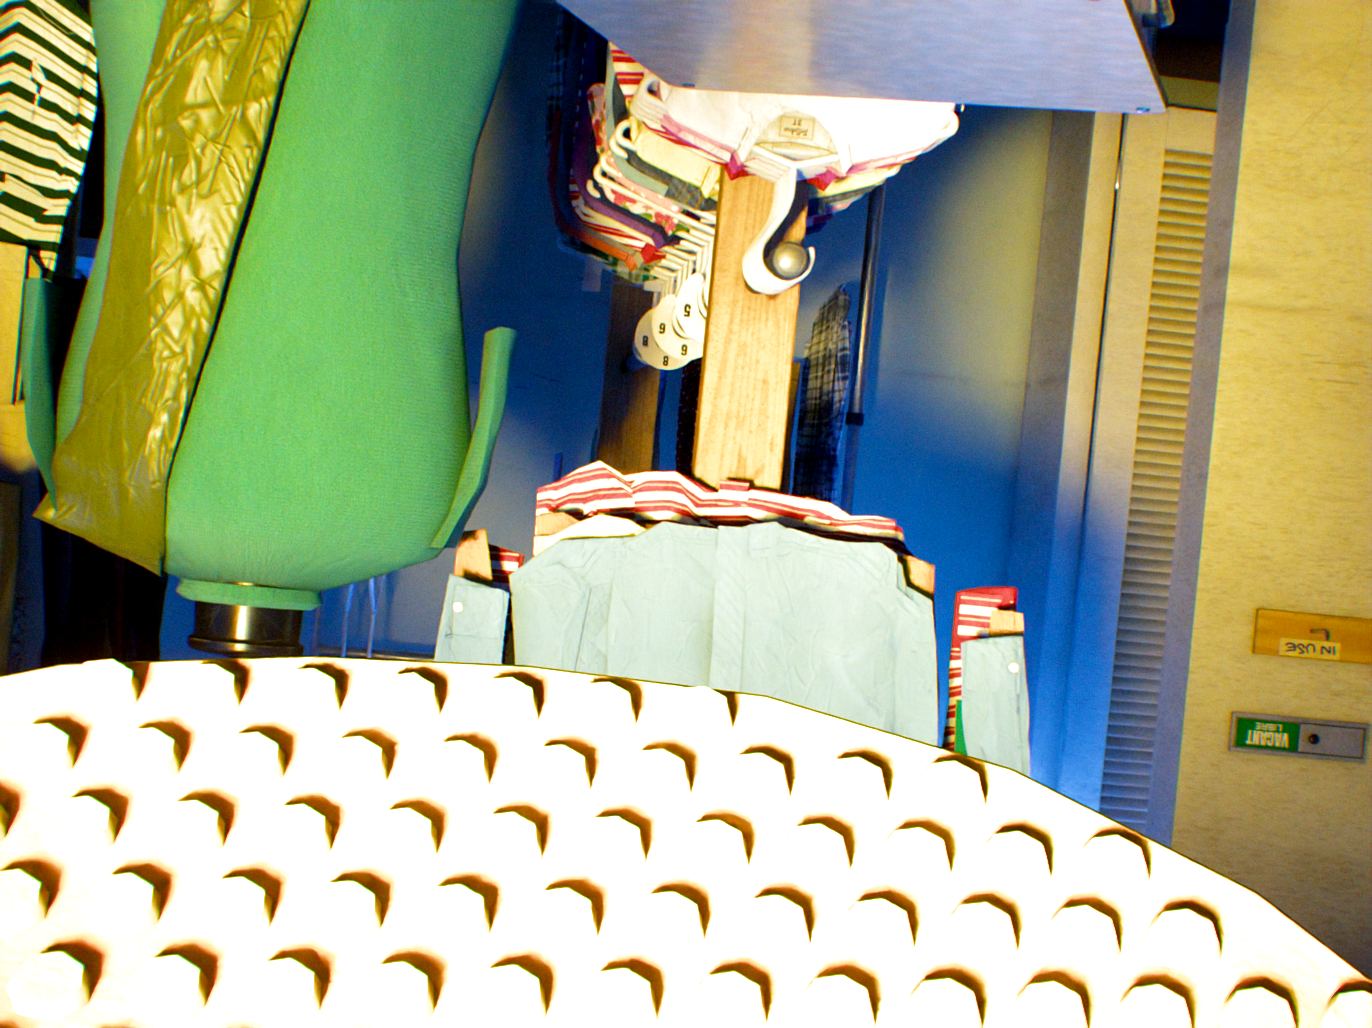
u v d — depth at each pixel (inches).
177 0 85.07
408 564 90.63
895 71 81.88
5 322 102.01
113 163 88.74
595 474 99.37
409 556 89.42
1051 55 76.92
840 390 207.88
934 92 84.92
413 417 88.25
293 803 4.07
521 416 227.85
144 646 135.25
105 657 119.99
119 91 88.23
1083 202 218.32
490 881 3.99
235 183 85.41
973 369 232.64
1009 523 233.41
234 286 86.44
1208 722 177.19
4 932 3.78
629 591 94.28
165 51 85.15
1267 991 3.97
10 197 104.14
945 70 80.90
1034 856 4.15
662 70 85.71
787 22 75.82
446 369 89.58
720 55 82.04
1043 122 232.81
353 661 4.36
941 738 233.18
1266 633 176.87
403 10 86.82
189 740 4.16
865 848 4.15
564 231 138.01
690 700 4.35
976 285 232.47
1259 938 4.10
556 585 93.61
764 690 94.49
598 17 77.81
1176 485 218.05
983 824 4.23
